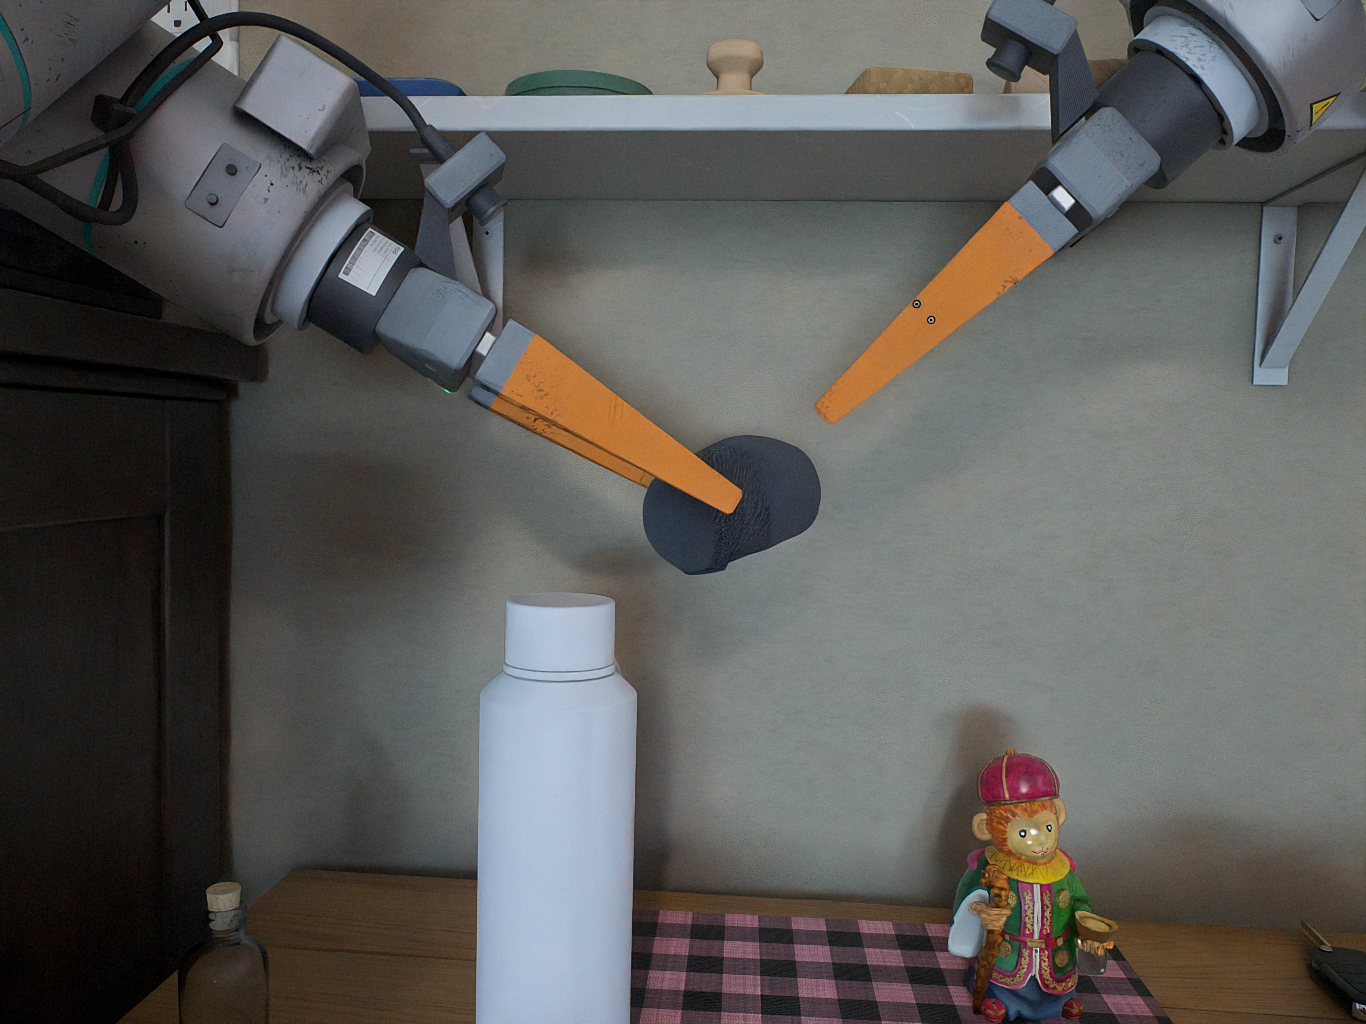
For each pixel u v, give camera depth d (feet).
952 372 2.447
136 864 2.298
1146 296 2.399
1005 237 1.466
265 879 2.670
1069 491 2.439
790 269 2.466
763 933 2.299
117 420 2.154
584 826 1.475
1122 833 2.474
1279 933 2.376
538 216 2.511
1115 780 2.469
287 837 2.658
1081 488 2.437
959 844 2.510
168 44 1.395
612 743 1.494
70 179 1.404
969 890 1.999
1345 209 2.033
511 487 2.555
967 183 2.254
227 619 2.638
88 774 2.127
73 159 1.319
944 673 2.489
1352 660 2.406
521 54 2.492
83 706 2.105
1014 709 2.480
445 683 2.598
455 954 2.188
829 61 2.431
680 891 2.576
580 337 2.519
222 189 1.418
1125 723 2.459
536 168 2.216
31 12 1.121
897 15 2.411
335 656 2.619
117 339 1.994
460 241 2.259
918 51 2.412
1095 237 2.402
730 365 2.491
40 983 2.004
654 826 2.573
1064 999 1.986
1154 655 2.444
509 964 1.489
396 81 2.042
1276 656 2.420
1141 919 2.482
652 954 2.193
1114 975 2.151
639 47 2.467
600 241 2.501
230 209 1.421
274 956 2.161
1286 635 2.415
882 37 2.417
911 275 2.442
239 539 2.623
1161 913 2.477
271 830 2.661
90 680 2.125
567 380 1.499
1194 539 2.421
